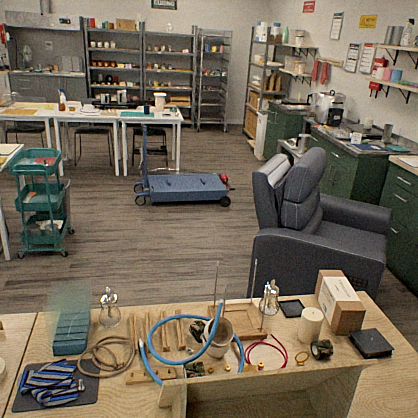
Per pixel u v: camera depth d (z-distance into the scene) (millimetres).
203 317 1298
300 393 1086
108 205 4114
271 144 5383
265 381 859
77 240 3426
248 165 5636
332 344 1266
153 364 1145
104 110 4888
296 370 798
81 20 6582
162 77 7405
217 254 3365
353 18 4436
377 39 4006
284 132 4901
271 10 7083
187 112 7778
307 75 5418
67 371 1088
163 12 6933
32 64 6910
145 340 1229
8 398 1016
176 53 6795
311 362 1191
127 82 7331
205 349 1100
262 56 6475
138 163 5402
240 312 1353
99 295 2762
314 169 2410
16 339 1198
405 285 3123
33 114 4442
